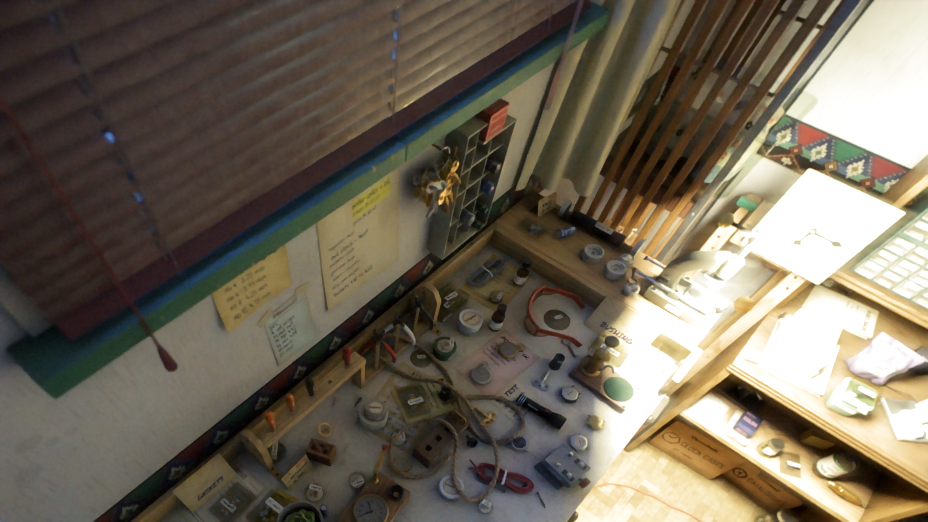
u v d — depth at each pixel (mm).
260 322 837
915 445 1370
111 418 717
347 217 829
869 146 1403
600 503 1983
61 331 511
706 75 1027
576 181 1276
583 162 1230
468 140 870
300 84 537
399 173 860
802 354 1396
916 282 1331
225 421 965
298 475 1008
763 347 1512
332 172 653
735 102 1024
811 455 1687
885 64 1282
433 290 1101
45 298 475
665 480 2038
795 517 1844
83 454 722
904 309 1366
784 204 1250
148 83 421
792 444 1705
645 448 2103
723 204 1753
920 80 1260
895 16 1220
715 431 1719
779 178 1593
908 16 1207
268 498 986
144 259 530
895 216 1122
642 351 1180
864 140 1402
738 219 1492
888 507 1517
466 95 765
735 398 1769
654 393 1143
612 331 1201
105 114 410
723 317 2027
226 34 441
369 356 1166
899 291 1376
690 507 1987
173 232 539
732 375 1772
